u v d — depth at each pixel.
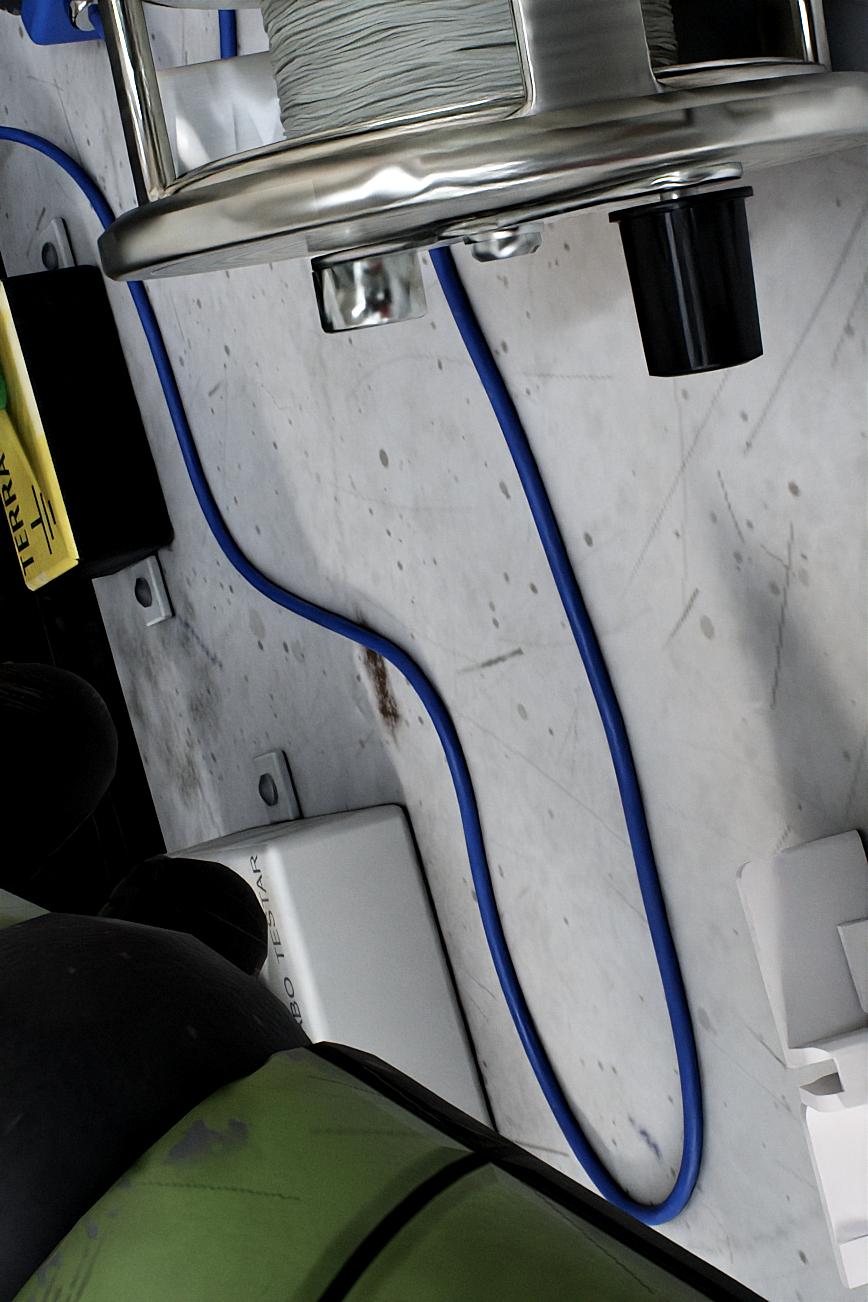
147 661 0.538
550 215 0.231
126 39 0.231
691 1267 0.071
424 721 0.407
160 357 0.475
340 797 0.451
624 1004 0.365
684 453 0.310
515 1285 0.067
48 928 0.081
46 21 0.446
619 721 0.342
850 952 0.288
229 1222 0.069
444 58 0.224
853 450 0.277
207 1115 0.072
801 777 0.304
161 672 0.531
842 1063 0.278
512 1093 0.412
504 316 0.345
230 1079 0.076
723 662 0.314
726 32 0.279
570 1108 0.392
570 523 0.343
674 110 0.204
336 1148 0.071
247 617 0.473
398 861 0.418
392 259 0.271
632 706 0.339
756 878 0.291
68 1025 0.075
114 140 0.474
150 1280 0.068
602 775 0.353
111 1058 0.074
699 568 0.314
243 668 0.482
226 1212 0.069
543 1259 0.068
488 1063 0.418
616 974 0.365
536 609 0.359
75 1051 0.074
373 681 0.423
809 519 0.288
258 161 0.217
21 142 0.505
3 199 0.550
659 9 0.235
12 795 0.160
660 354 0.220
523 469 0.346
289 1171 0.070
